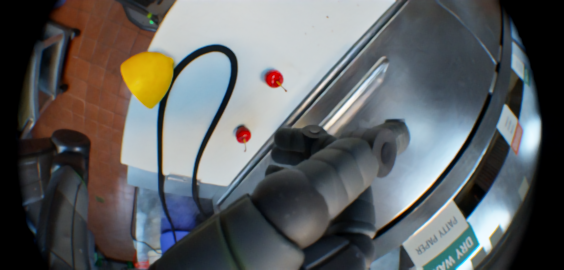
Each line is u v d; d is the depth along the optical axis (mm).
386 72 206
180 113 193
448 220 145
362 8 175
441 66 155
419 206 186
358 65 227
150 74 104
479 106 117
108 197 1173
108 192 1136
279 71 196
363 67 223
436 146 173
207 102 202
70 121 505
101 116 713
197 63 160
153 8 399
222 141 259
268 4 142
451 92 151
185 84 171
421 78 178
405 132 51
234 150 285
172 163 242
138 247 500
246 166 332
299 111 279
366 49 217
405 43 183
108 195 1158
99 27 343
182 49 140
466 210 1101
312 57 217
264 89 226
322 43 205
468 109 134
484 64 91
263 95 232
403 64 191
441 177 192
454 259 104
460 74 135
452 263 103
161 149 205
